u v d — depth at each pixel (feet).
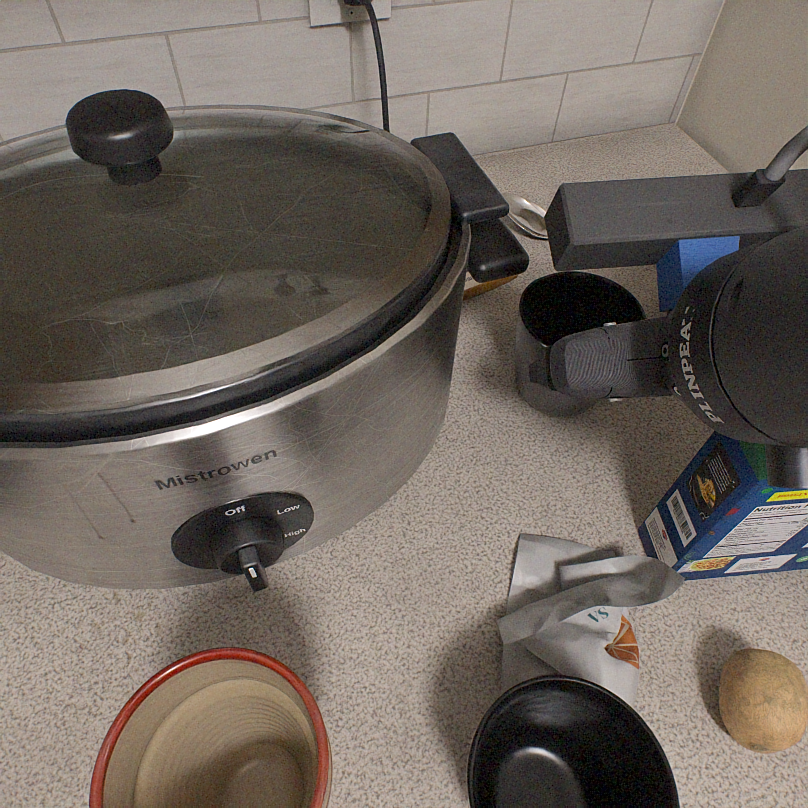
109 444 0.782
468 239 1.051
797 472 0.700
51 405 0.760
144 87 1.670
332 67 1.785
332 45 1.738
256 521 1.002
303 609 1.199
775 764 1.058
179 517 0.942
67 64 1.572
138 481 0.841
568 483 1.383
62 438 0.800
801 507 0.999
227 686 0.853
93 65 1.592
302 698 0.749
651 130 2.305
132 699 0.737
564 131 2.216
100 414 0.776
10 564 1.241
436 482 1.376
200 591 1.216
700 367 0.694
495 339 1.643
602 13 1.914
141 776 0.784
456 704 1.103
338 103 1.874
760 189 0.818
